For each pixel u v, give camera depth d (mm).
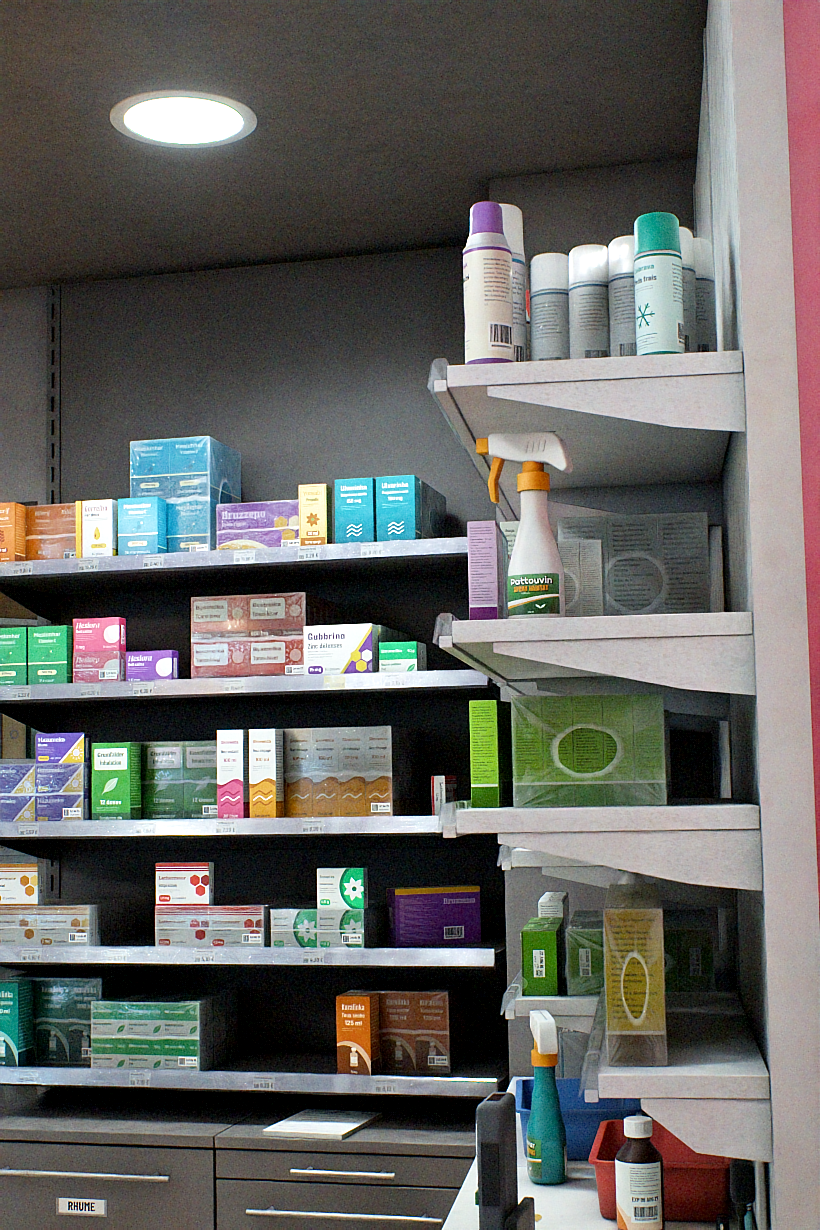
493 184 3064
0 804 3228
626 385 1676
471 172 3031
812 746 1612
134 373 3571
